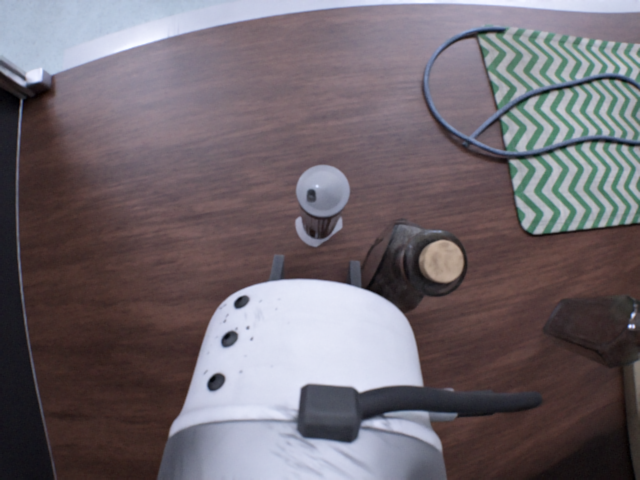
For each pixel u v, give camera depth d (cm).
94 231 27.5
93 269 27.2
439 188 29.1
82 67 29.1
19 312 25.7
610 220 29.3
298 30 30.2
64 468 24.9
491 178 29.4
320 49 30.1
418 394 7.0
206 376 9.2
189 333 27.0
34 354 26.0
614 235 29.5
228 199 28.3
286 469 5.7
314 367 8.8
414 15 31.0
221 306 11.7
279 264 14.1
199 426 6.8
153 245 27.6
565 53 31.2
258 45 29.9
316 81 29.7
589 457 27.0
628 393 27.2
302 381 8.5
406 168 29.2
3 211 25.4
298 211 28.4
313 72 29.8
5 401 22.0
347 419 6.1
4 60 24.5
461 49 30.8
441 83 30.2
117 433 25.7
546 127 29.9
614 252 29.3
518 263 28.7
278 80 29.6
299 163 28.8
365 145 29.2
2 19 115.9
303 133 29.1
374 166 29.1
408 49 30.5
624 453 27.1
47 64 114.3
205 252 27.7
